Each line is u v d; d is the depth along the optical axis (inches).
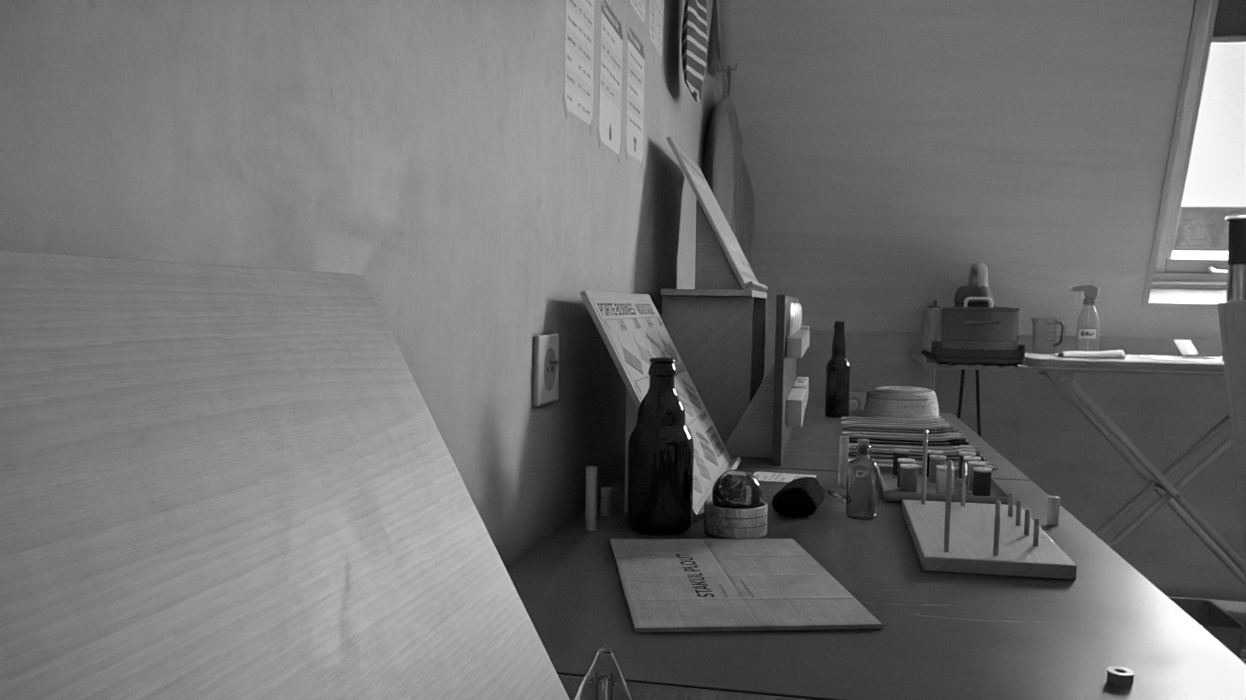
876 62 111.93
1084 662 28.55
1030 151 113.04
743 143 119.63
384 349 23.69
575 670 27.60
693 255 94.85
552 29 45.38
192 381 16.25
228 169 21.15
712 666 28.08
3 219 15.24
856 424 86.14
